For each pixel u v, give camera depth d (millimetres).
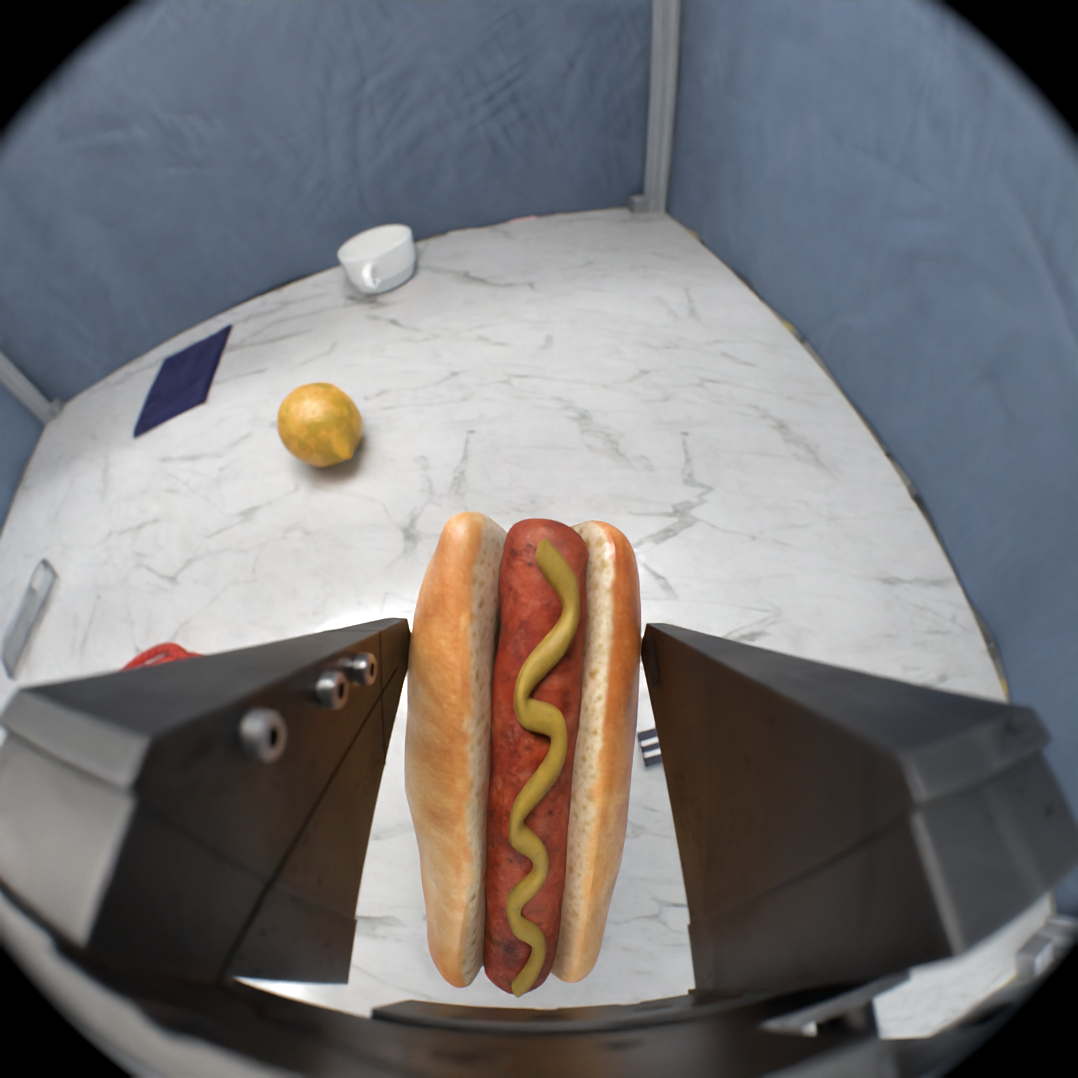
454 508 359
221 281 539
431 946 94
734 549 325
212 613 328
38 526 410
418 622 109
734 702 61
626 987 188
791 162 324
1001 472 230
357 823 70
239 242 501
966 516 276
